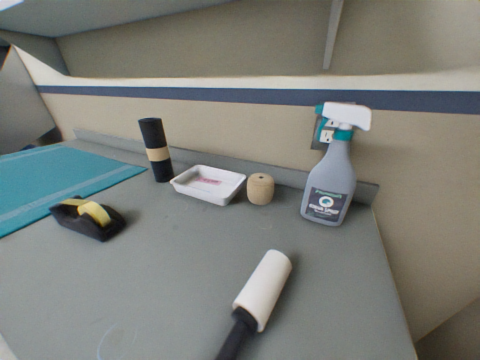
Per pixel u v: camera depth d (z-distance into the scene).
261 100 0.482
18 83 0.928
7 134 0.931
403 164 0.409
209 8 0.434
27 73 0.948
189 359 0.207
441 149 0.368
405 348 0.216
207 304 0.258
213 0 0.397
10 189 0.529
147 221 0.412
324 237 0.370
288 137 0.497
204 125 0.605
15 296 0.268
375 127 0.399
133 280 0.290
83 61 0.721
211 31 0.456
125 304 0.258
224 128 0.575
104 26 0.582
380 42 0.335
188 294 0.270
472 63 0.300
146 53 0.572
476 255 0.430
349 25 0.343
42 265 0.313
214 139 0.614
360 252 0.337
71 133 1.062
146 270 0.305
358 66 0.364
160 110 0.661
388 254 0.529
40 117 1.026
